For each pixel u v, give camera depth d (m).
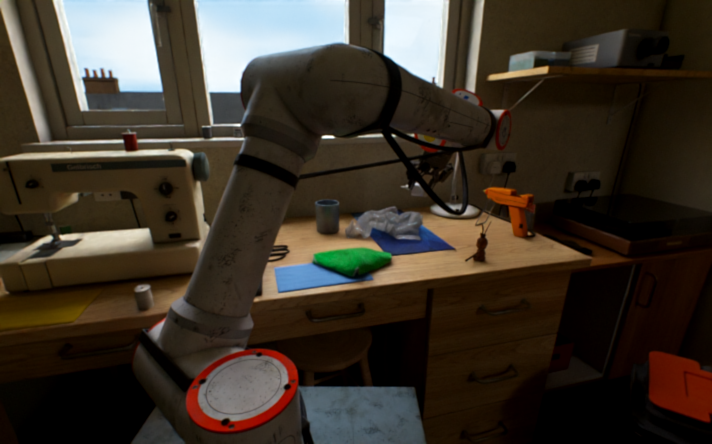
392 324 1.168
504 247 0.980
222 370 0.393
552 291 0.946
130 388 1.168
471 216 1.239
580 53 1.240
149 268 0.786
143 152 0.783
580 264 0.905
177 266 0.800
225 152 1.188
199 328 0.428
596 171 1.573
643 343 1.368
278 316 0.783
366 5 1.223
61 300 0.712
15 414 0.894
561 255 0.925
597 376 1.396
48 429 1.012
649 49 1.088
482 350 0.952
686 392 0.783
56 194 0.731
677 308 1.350
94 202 1.138
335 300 0.755
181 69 1.147
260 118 0.452
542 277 0.920
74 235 0.873
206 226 0.919
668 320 1.360
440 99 0.490
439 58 1.398
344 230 1.123
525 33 1.317
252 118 0.458
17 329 0.620
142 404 1.203
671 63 1.162
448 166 0.983
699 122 1.346
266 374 0.386
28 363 0.679
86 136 1.141
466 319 0.901
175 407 0.387
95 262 0.753
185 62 1.143
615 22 1.395
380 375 1.366
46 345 0.677
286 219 1.239
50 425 1.022
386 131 0.432
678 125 1.414
